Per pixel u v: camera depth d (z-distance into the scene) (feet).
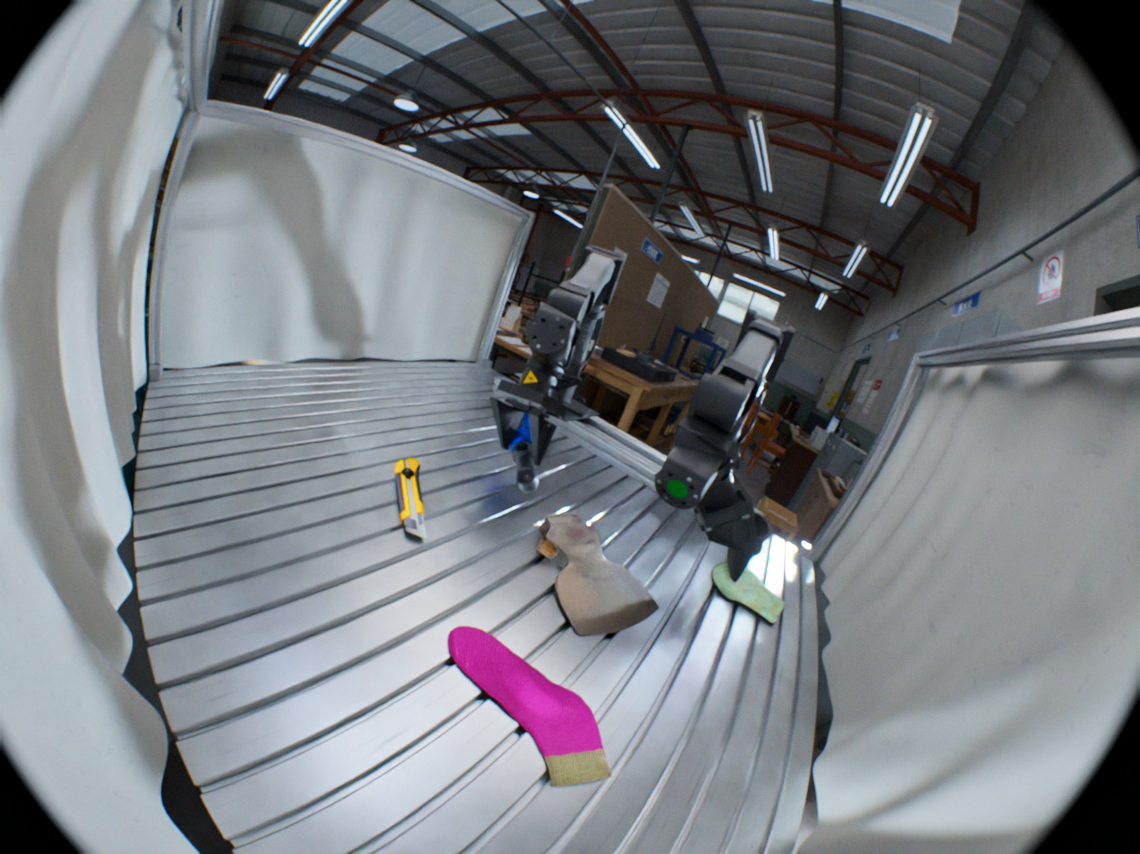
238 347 2.101
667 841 0.520
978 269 3.623
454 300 3.652
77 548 0.289
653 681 1.123
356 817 0.413
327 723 0.619
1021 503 0.510
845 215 9.957
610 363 7.860
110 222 0.472
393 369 3.154
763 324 1.622
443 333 3.782
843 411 20.448
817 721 3.134
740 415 1.418
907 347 7.551
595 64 7.724
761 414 18.628
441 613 1.151
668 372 7.907
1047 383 0.481
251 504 1.164
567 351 1.727
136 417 2.091
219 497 1.110
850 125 5.049
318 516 1.304
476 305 3.913
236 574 0.867
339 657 0.824
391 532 1.458
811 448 10.000
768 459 17.024
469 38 7.143
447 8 5.476
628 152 14.107
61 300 0.272
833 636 1.521
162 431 1.167
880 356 10.326
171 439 1.167
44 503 0.192
